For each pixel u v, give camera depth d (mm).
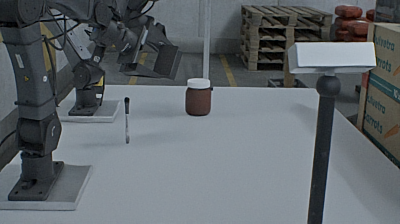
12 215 990
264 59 6627
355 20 7171
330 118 572
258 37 6499
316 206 603
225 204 1058
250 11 6676
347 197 1104
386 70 1600
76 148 1349
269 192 1119
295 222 991
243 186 1146
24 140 1075
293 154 1347
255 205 1057
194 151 1350
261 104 1819
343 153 1364
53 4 1061
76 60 1585
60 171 1145
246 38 7028
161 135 1468
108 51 7781
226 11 7647
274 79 4923
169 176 1189
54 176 1094
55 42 5046
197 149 1365
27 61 990
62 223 965
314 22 6878
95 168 1223
